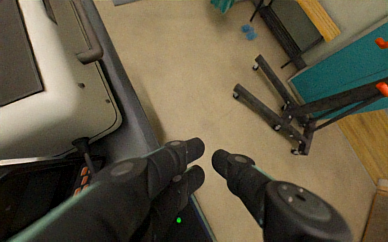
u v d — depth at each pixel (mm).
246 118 1013
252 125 1011
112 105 169
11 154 94
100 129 150
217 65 1081
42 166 95
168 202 65
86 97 116
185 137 835
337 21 977
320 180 1054
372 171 1293
